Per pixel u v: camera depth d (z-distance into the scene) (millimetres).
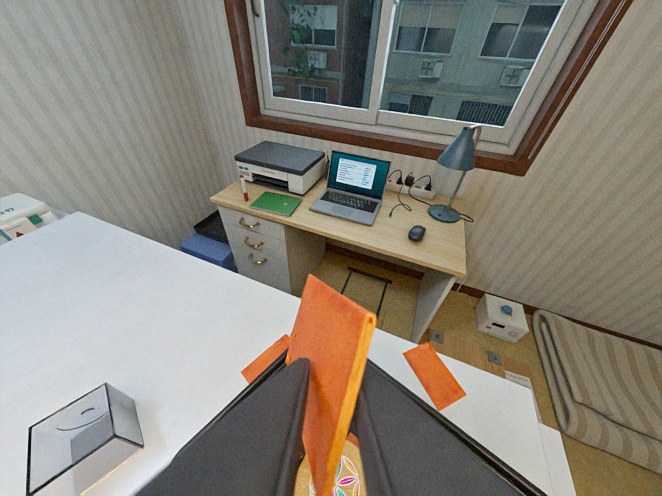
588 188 1066
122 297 516
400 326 1472
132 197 1353
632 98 863
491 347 1395
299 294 1619
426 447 51
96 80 1077
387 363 435
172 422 356
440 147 1219
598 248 1194
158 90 1324
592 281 1301
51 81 955
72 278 549
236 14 1199
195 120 1580
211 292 536
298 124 1423
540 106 1037
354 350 76
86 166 1128
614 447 1009
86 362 414
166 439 341
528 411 387
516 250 1361
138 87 1233
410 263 1717
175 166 1540
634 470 1009
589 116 931
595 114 922
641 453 989
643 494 955
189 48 1395
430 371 423
